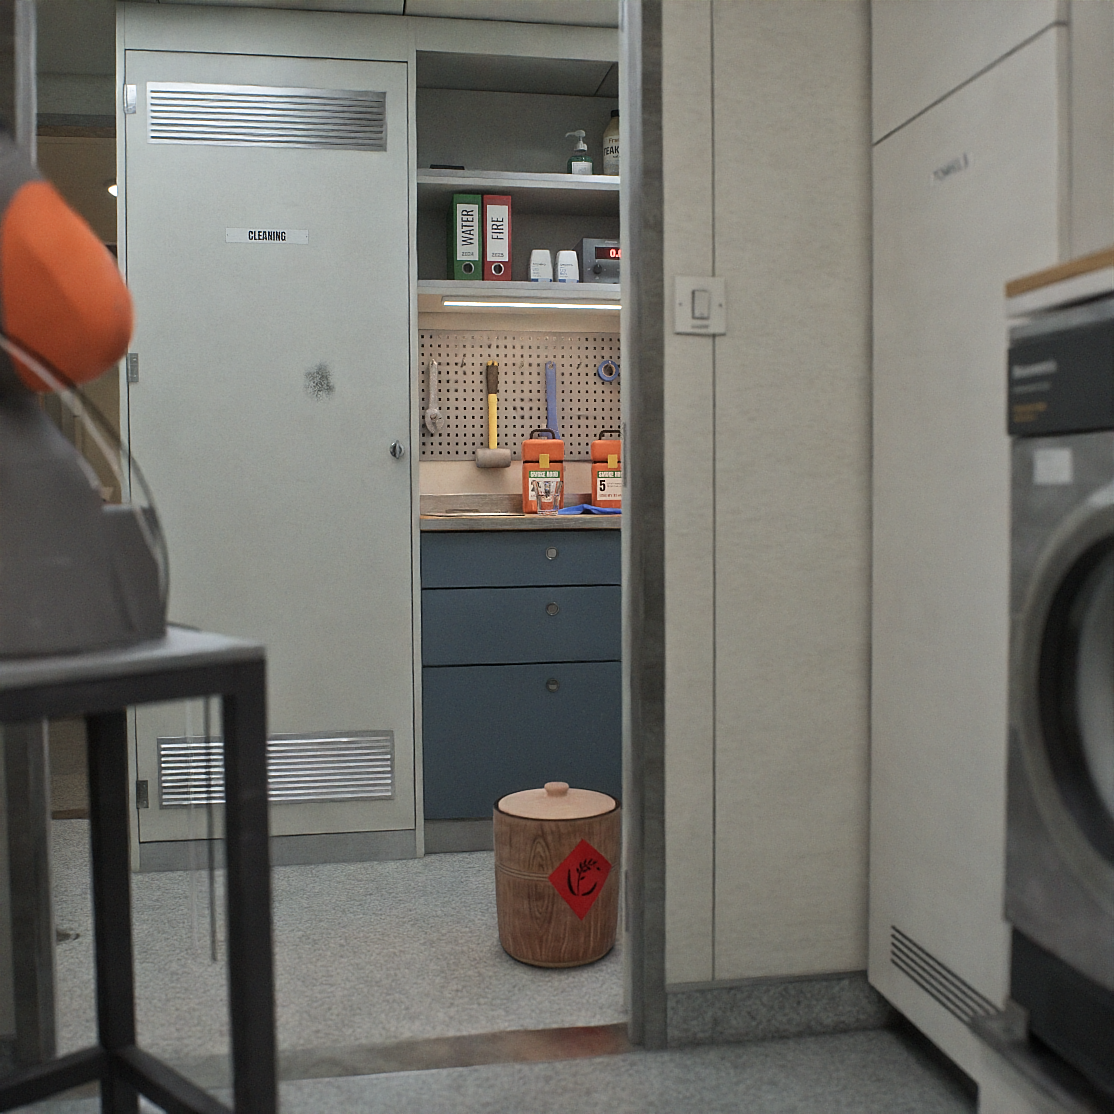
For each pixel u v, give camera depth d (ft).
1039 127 4.838
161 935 8.218
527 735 10.135
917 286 5.938
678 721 6.428
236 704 4.175
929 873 5.891
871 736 6.553
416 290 9.817
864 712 6.615
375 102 9.674
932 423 5.810
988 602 5.314
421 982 7.421
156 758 9.597
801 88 6.402
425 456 11.590
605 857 7.677
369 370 9.768
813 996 6.624
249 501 9.643
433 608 9.951
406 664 9.921
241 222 9.540
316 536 9.749
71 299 3.899
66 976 7.484
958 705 5.592
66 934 8.221
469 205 10.698
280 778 9.768
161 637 4.417
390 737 9.913
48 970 5.984
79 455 4.224
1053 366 4.299
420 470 11.613
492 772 10.096
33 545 3.955
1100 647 4.250
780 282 6.426
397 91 9.711
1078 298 4.210
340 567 9.793
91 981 7.410
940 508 5.744
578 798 7.907
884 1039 6.569
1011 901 4.658
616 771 10.285
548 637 10.132
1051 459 4.357
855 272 6.499
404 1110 5.838
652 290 6.291
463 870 9.683
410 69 9.731
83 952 7.892
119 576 4.271
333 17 9.605
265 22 9.513
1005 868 4.701
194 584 9.594
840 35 6.428
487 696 10.061
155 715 9.582
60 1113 5.776
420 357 11.542
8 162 3.793
